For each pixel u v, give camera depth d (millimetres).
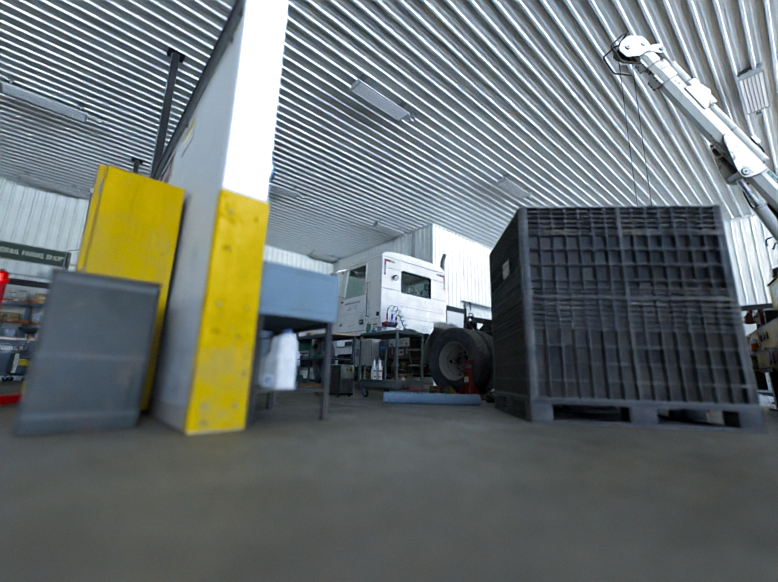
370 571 549
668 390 2448
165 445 1432
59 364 1721
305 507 801
